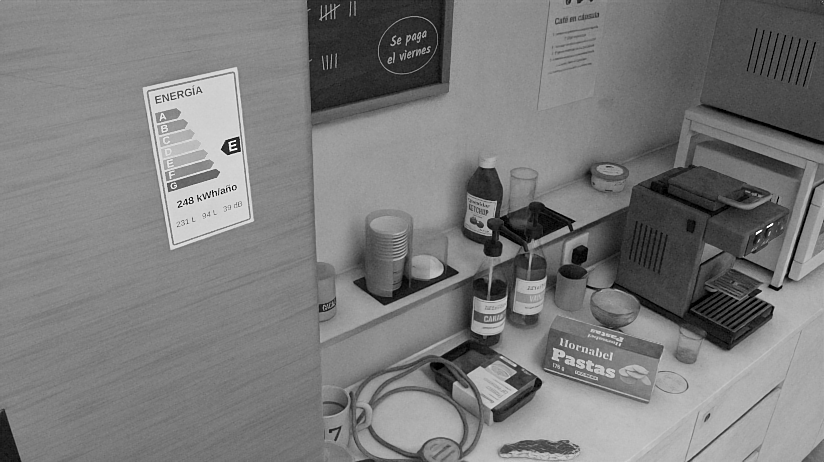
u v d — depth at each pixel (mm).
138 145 422
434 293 1500
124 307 456
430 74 1487
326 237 1493
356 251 1563
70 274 425
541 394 1451
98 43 386
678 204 1574
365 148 1468
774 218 1535
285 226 513
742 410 1706
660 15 1944
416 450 1313
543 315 1684
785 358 1771
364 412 1305
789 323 1680
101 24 383
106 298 446
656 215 1620
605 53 1853
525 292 1590
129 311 460
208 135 447
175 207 452
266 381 559
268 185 491
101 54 389
